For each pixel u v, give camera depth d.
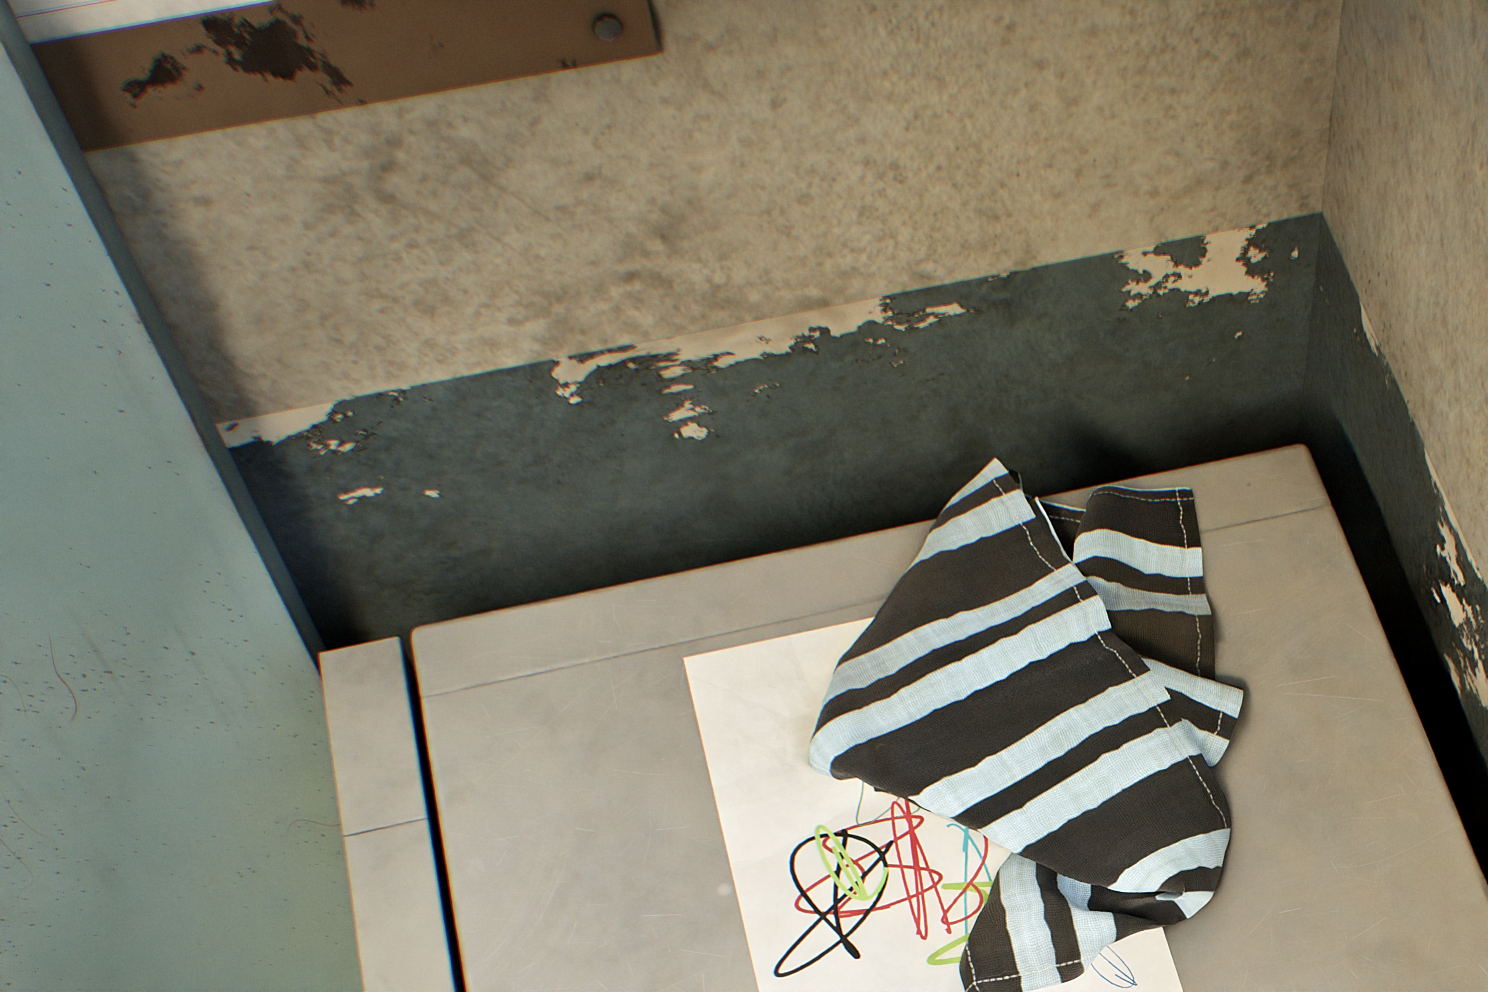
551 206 0.999
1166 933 0.967
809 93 0.987
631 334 1.073
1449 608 1.080
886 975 0.953
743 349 1.101
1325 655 1.039
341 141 0.942
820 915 0.966
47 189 0.866
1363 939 0.968
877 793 0.996
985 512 1.050
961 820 0.968
